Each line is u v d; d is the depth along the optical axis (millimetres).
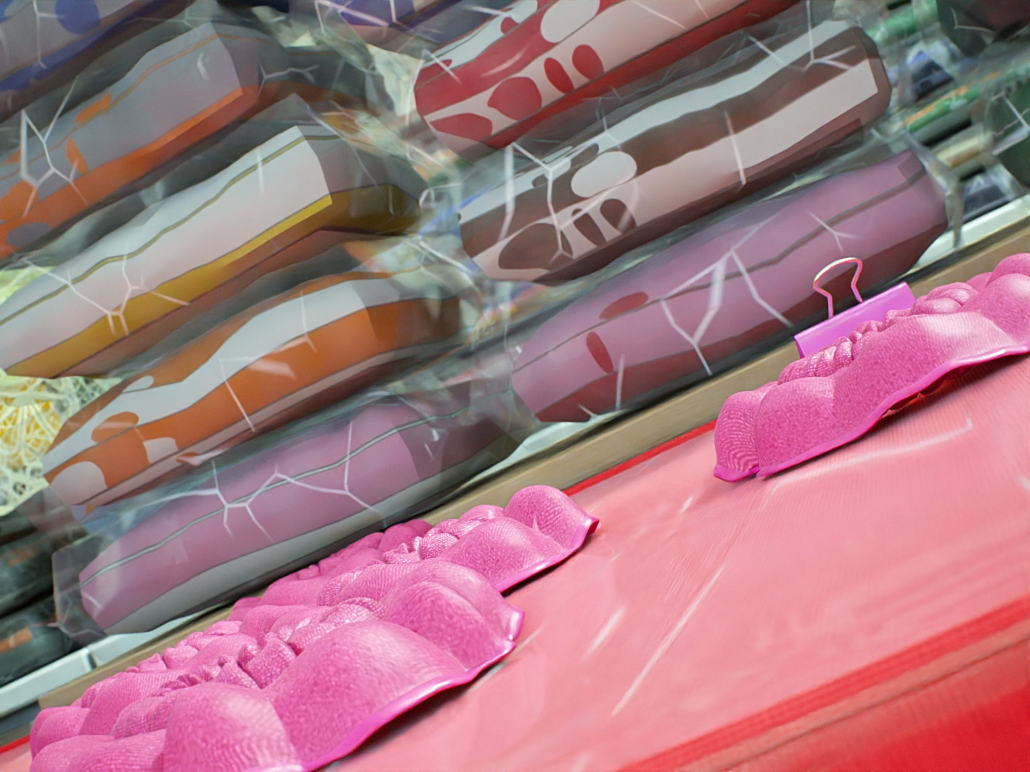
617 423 877
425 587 324
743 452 445
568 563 460
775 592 255
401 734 293
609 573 389
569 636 317
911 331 402
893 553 239
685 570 331
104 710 517
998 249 749
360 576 456
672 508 473
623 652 269
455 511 832
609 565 406
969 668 166
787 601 243
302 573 718
